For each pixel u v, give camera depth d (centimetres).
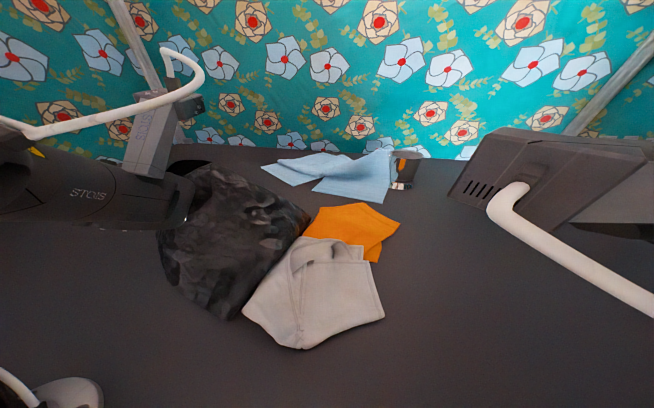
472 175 9.5
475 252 42.1
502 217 5.6
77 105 59.8
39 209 12.5
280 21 63.1
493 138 8.3
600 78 62.5
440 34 60.4
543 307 32.5
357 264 37.7
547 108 69.8
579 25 55.5
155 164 19.4
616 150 6.8
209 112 86.6
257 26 64.6
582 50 58.8
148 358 25.7
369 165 63.5
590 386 24.3
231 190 35.7
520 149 7.9
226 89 79.2
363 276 36.3
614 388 24.2
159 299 32.2
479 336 28.7
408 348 27.3
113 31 65.7
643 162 6.2
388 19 59.6
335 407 22.4
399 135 82.9
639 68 57.9
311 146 91.5
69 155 14.0
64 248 40.6
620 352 27.4
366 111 78.1
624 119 59.9
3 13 45.5
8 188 11.1
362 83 71.8
